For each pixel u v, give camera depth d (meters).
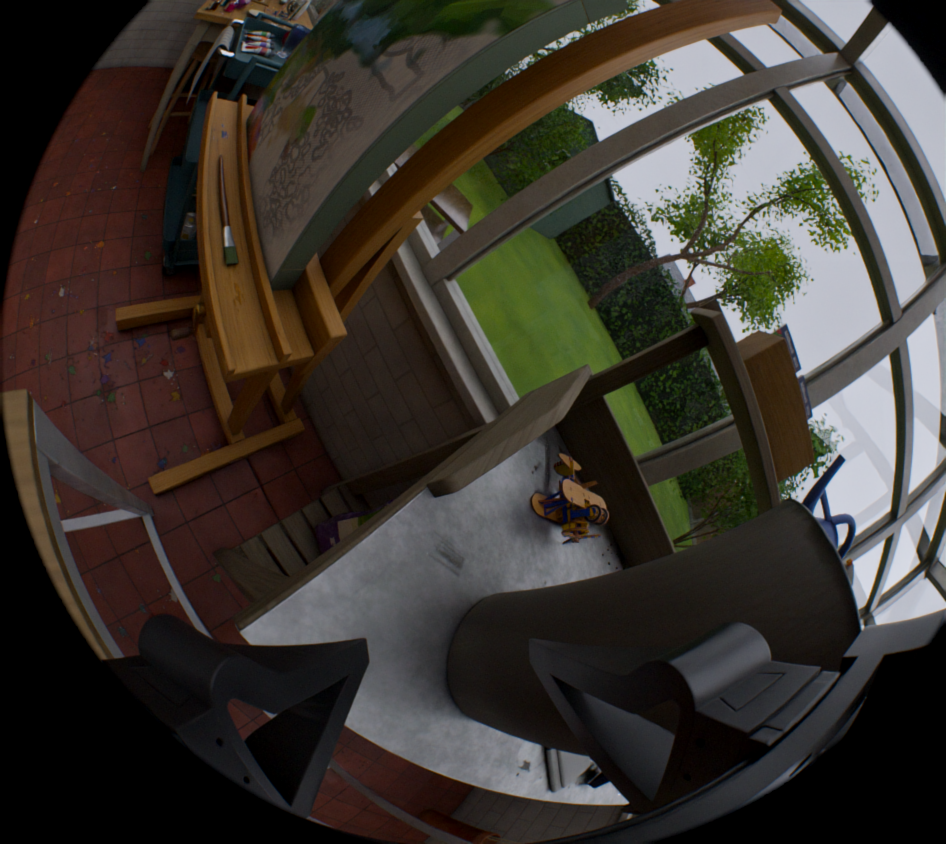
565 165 0.560
